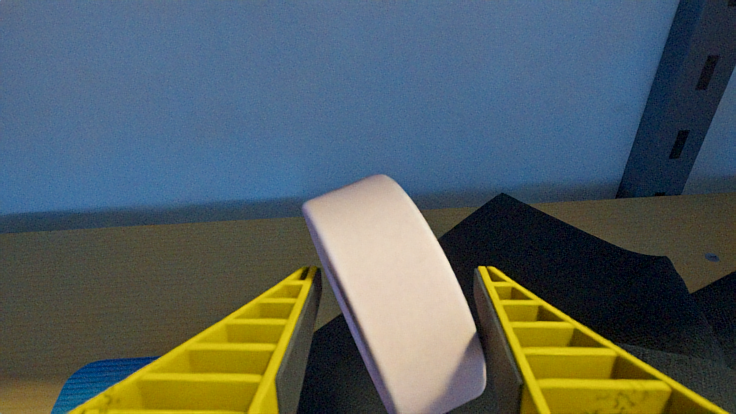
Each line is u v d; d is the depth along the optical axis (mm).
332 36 310
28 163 354
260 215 392
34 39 303
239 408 92
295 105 337
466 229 338
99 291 308
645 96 346
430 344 117
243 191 377
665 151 343
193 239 343
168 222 392
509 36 316
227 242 339
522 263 311
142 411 81
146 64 315
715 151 376
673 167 351
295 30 307
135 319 290
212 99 332
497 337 107
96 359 270
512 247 323
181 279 314
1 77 316
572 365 97
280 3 297
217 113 338
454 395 126
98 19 298
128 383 89
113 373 258
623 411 88
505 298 128
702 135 336
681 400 84
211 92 329
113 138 345
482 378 126
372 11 302
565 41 319
